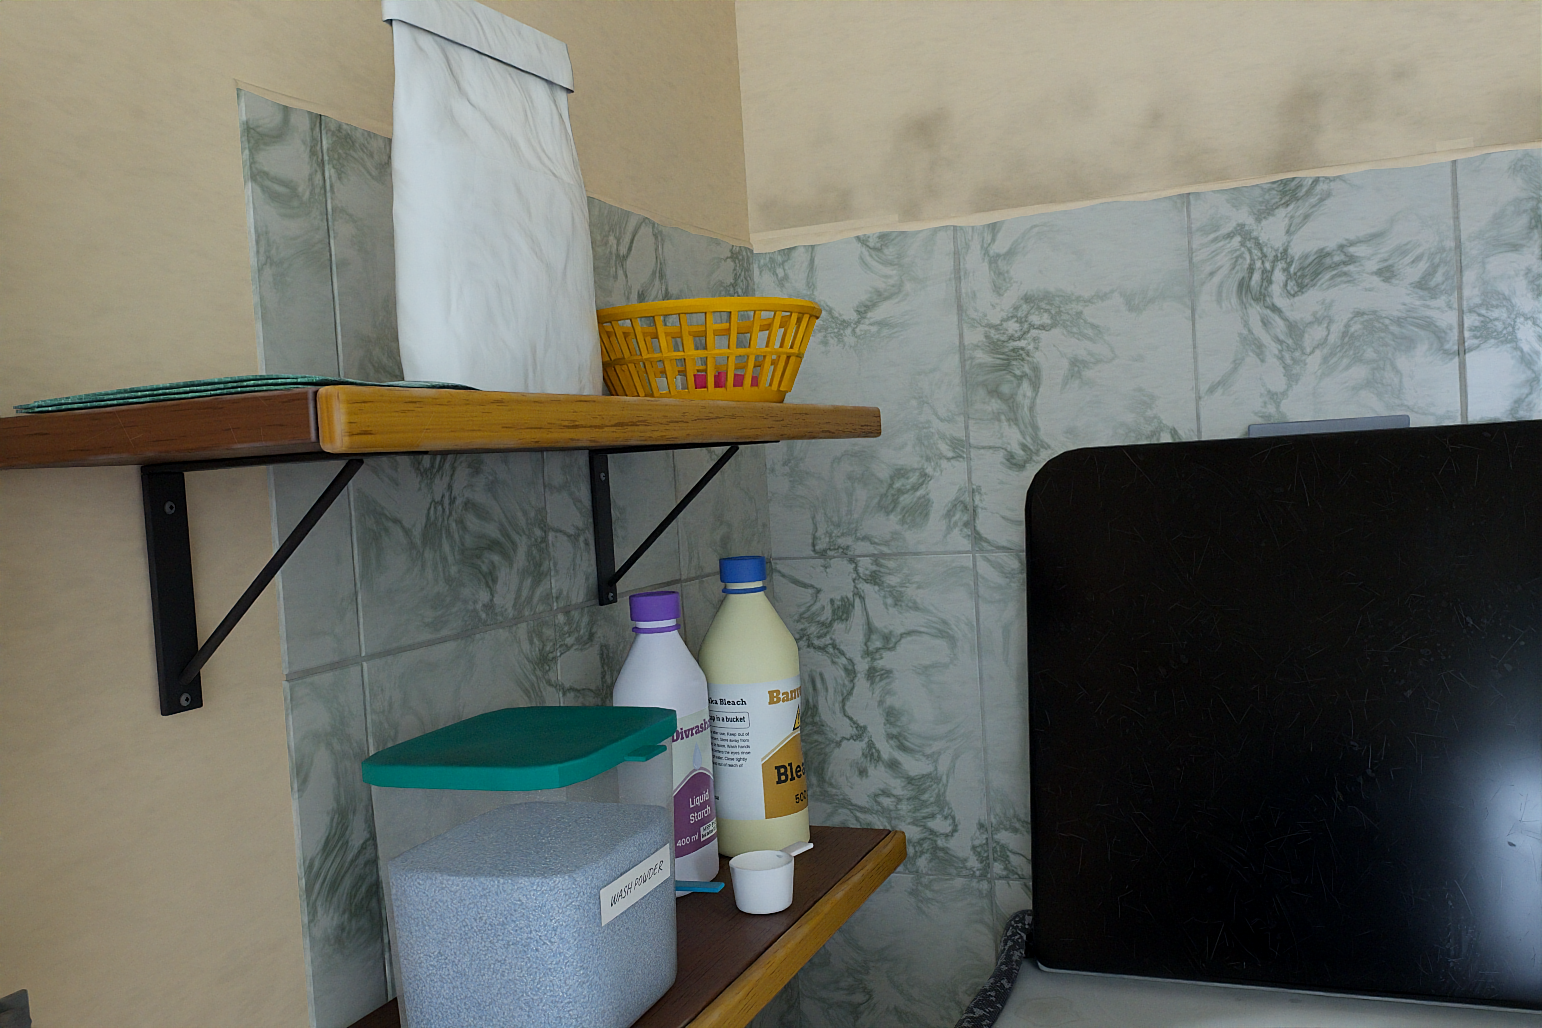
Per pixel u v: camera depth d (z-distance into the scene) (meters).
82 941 0.570
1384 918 0.993
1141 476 1.096
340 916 0.713
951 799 1.237
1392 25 1.063
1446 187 1.052
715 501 1.175
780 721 0.963
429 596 0.795
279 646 0.685
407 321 0.642
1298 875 1.018
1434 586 1.005
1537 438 0.989
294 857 0.688
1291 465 1.053
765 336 1.278
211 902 0.636
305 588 0.699
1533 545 0.983
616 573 0.979
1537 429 0.990
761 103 1.268
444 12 0.667
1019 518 1.196
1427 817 0.989
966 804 1.231
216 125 0.660
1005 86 1.181
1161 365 1.142
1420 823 0.991
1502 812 0.971
